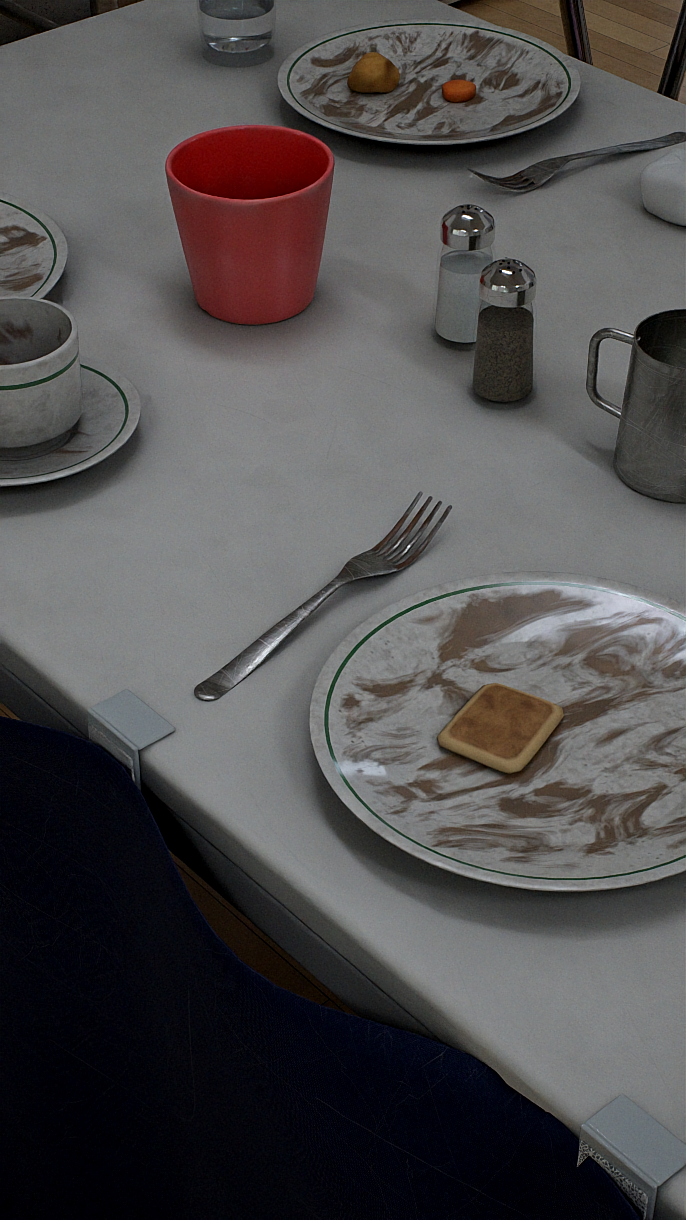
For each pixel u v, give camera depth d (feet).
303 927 3.126
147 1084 3.888
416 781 3.186
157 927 3.375
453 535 3.736
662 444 3.752
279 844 3.115
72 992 3.887
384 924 2.985
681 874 3.062
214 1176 3.622
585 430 4.007
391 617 3.447
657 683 3.371
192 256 4.261
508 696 3.312
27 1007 4.041
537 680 3.378
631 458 3.819
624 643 3.436
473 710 3.285
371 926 2.982
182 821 3.303
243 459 3.932
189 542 3.722
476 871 2.976
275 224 4.136
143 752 3.288
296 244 4.201
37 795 3.603
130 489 3.854
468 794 3.165
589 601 3.496
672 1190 2.626
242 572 3.651
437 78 5.251
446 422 4.031
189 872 6.465
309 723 3.332
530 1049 2.803
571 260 4.544
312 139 4.306
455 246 4.116
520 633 3.466
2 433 3.823
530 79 5.221
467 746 3.216
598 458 3.931
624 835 3.086
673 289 4.441
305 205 4.146
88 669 3.441
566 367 4.191
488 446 3.964
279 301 4.286
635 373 3.740
